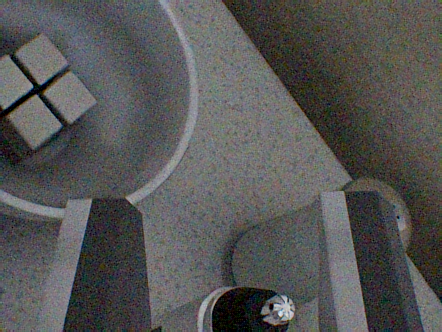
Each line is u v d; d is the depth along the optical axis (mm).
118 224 152
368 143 577
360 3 532
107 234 149
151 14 487
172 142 473
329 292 141
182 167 525
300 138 557
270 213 539
